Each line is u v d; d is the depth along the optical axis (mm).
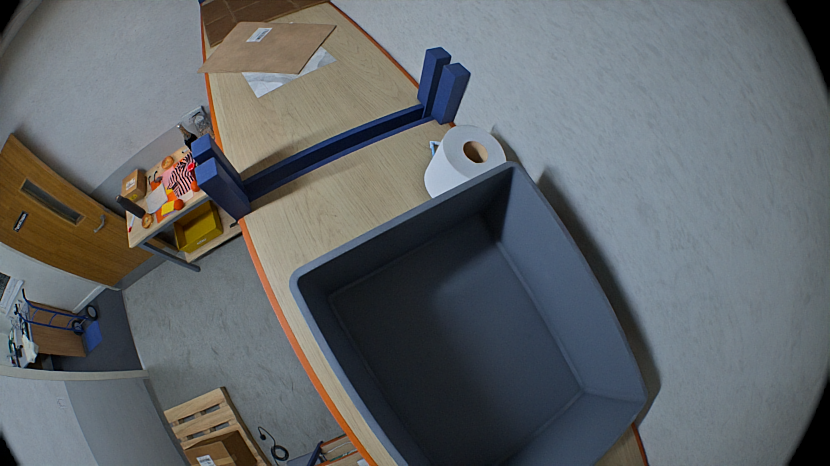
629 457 328
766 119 65
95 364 1531
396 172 485
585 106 270
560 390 379
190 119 1342
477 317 412
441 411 360
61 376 630
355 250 291
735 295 148
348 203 458
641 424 344
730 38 63
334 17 654
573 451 258
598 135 275
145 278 1981
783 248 75
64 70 413
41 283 974
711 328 187
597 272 377
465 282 429
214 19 642
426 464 290
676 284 238
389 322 399
